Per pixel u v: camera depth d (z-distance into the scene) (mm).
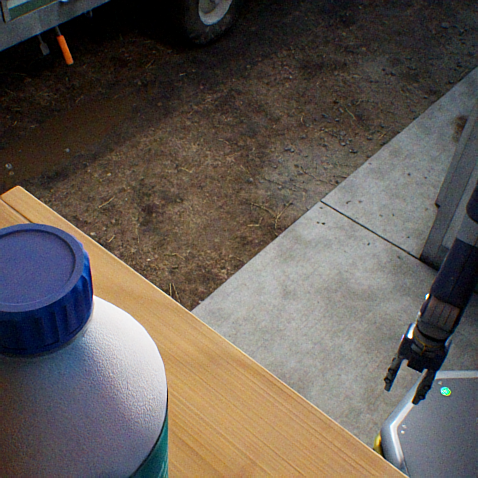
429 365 1417
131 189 2498
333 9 3405
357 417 1937
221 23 3112
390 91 2981
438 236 2233
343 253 2339
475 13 3437
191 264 2279
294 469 396
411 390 1716
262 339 2089
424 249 2303
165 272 2249
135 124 2742
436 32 3308
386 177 2606
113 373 229
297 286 2233
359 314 2173
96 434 226
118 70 2972
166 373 432
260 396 425
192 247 2328
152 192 2494
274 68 3049
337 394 1980
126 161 2594
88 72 2950
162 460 272
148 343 257
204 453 399
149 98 2859
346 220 2444
